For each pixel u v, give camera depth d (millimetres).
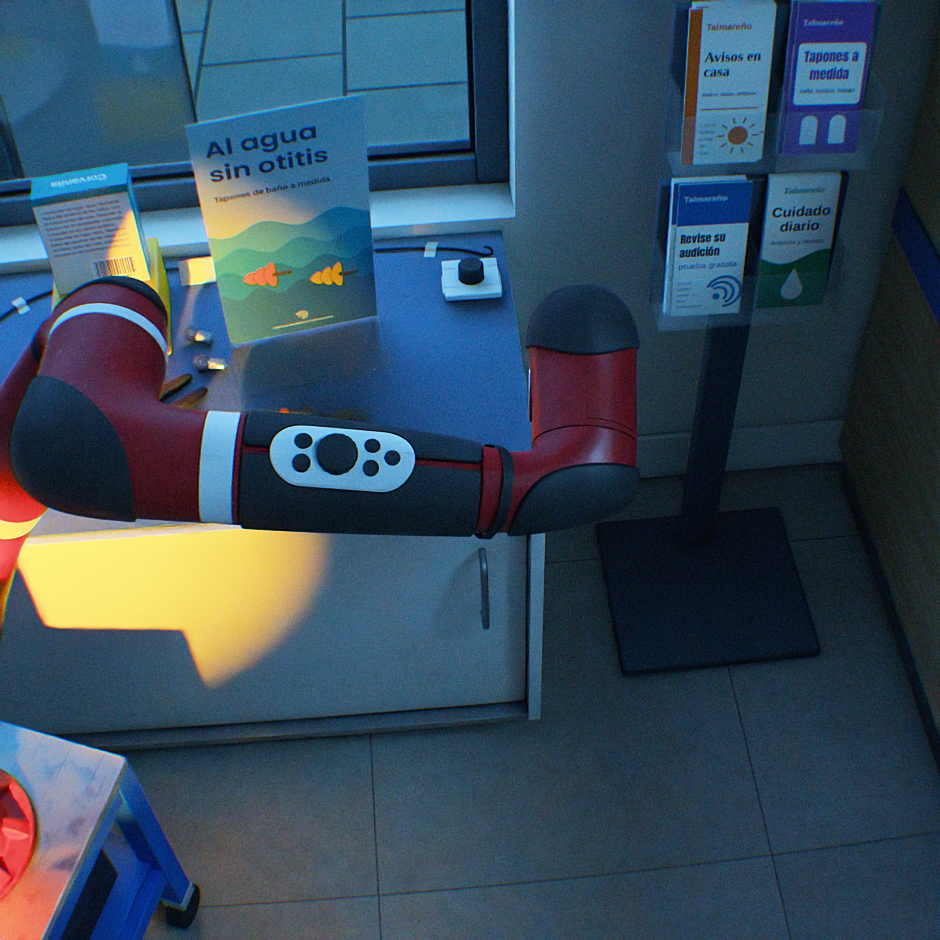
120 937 1636
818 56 1526
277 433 977
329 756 2050
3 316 1858
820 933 1834
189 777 2025
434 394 1736
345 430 986
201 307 1863
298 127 1497
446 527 999
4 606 1299
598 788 2006
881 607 2222
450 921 1863
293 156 1534
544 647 2183
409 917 1868
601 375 1026
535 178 1904
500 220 1958
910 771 2008
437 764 2039
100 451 949
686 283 1730
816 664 2148
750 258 1784
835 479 2418
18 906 1393
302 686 1925
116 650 1815
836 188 1688
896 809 1965
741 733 2065
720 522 2329
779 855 1921
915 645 2018
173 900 1786
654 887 1893
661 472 2419
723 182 1664
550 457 999
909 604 2034
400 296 1869
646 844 1940
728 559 2274
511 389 1740
